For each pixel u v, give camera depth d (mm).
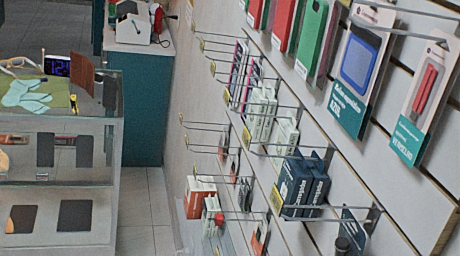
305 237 919
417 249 615
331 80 849
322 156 863
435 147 572
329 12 789
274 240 1079
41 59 4480
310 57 840
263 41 1211
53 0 6213
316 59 835
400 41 649
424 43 600
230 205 1451
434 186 571
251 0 1145
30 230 2119
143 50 2741
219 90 1719
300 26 957
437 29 547
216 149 1727
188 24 2415
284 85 1058
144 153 3114
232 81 1401
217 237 1591
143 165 3163
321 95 877
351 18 490
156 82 2866
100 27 4656
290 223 993
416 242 599
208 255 1708
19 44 4716
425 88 561
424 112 567
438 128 569
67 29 5368
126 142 3039
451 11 557
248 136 762
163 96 2927
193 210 1536
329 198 830
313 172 823
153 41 2827
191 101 2253
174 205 2627
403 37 643
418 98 571
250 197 1263
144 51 2745
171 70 2847
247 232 1275
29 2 6033
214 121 1776
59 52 4714
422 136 570
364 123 714
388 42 654
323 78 853
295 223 968
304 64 867
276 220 1087
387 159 667
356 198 743
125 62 2754
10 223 2136
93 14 4612
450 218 547
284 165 858
